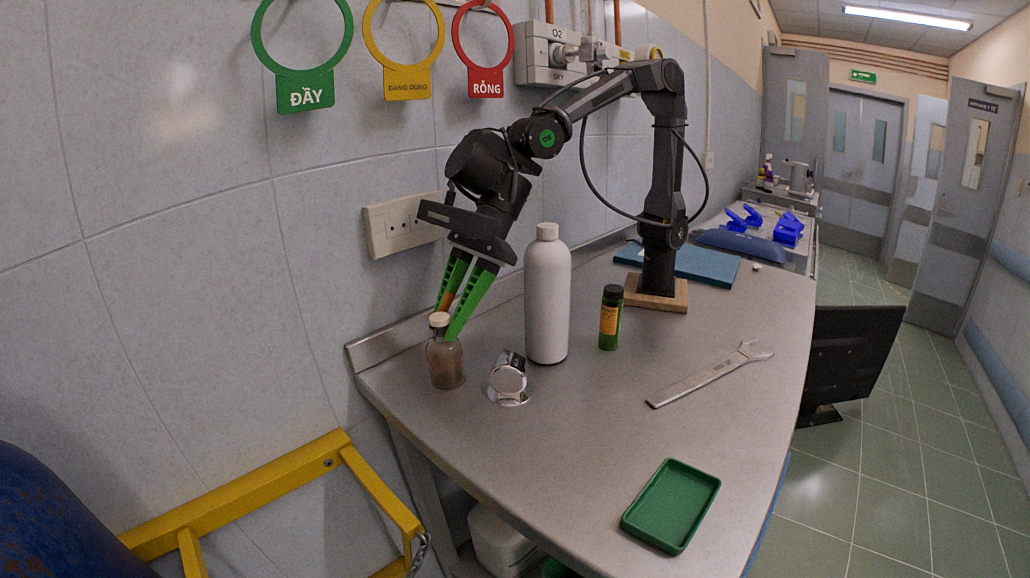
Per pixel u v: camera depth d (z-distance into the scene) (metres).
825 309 1.238
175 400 0.339
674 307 0.676
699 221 1.607
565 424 0.442
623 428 0.428
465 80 0.548
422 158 0.539
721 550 0.259
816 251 1.159
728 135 1.746
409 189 0.539
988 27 1.068
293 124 0.385
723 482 0.332
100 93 0.196
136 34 0.202
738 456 0.361
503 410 0.469
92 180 0.217
